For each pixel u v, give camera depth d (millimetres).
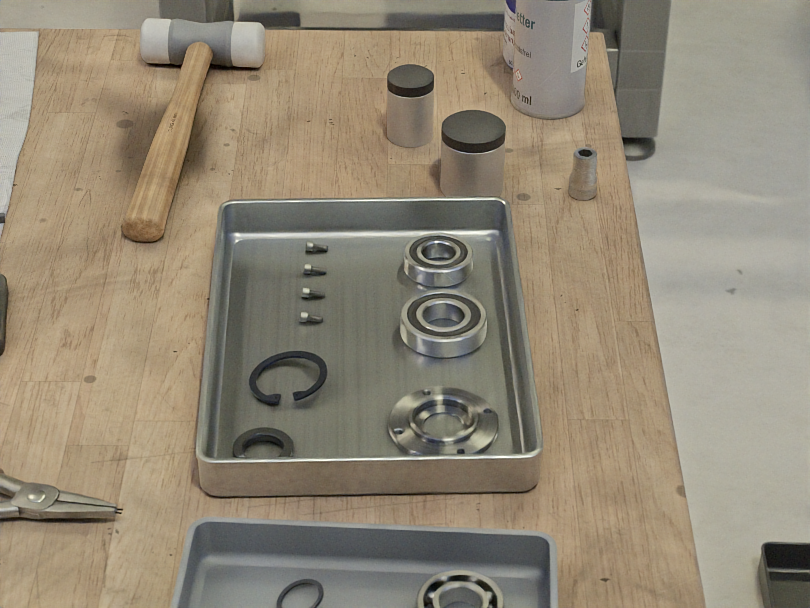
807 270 2918
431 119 1500
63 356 1273
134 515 1142
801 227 3018
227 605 1074
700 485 2500
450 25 3592
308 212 1380
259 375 1251
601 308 1323
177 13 3020
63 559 1110
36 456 1187
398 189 1451
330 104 1560
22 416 1220
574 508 1150
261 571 1097
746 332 2783
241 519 1089
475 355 1270
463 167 1415
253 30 1587
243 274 1348
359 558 1100
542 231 1404
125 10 3636
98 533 1129
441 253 1364
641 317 1314
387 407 1224
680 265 2927
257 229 1387
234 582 1090
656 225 3021
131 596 1085
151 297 1331
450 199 1377
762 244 2977
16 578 1097
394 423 1203
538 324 1307
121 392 1241
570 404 1234
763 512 2457
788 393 2664
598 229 1406
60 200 1435
